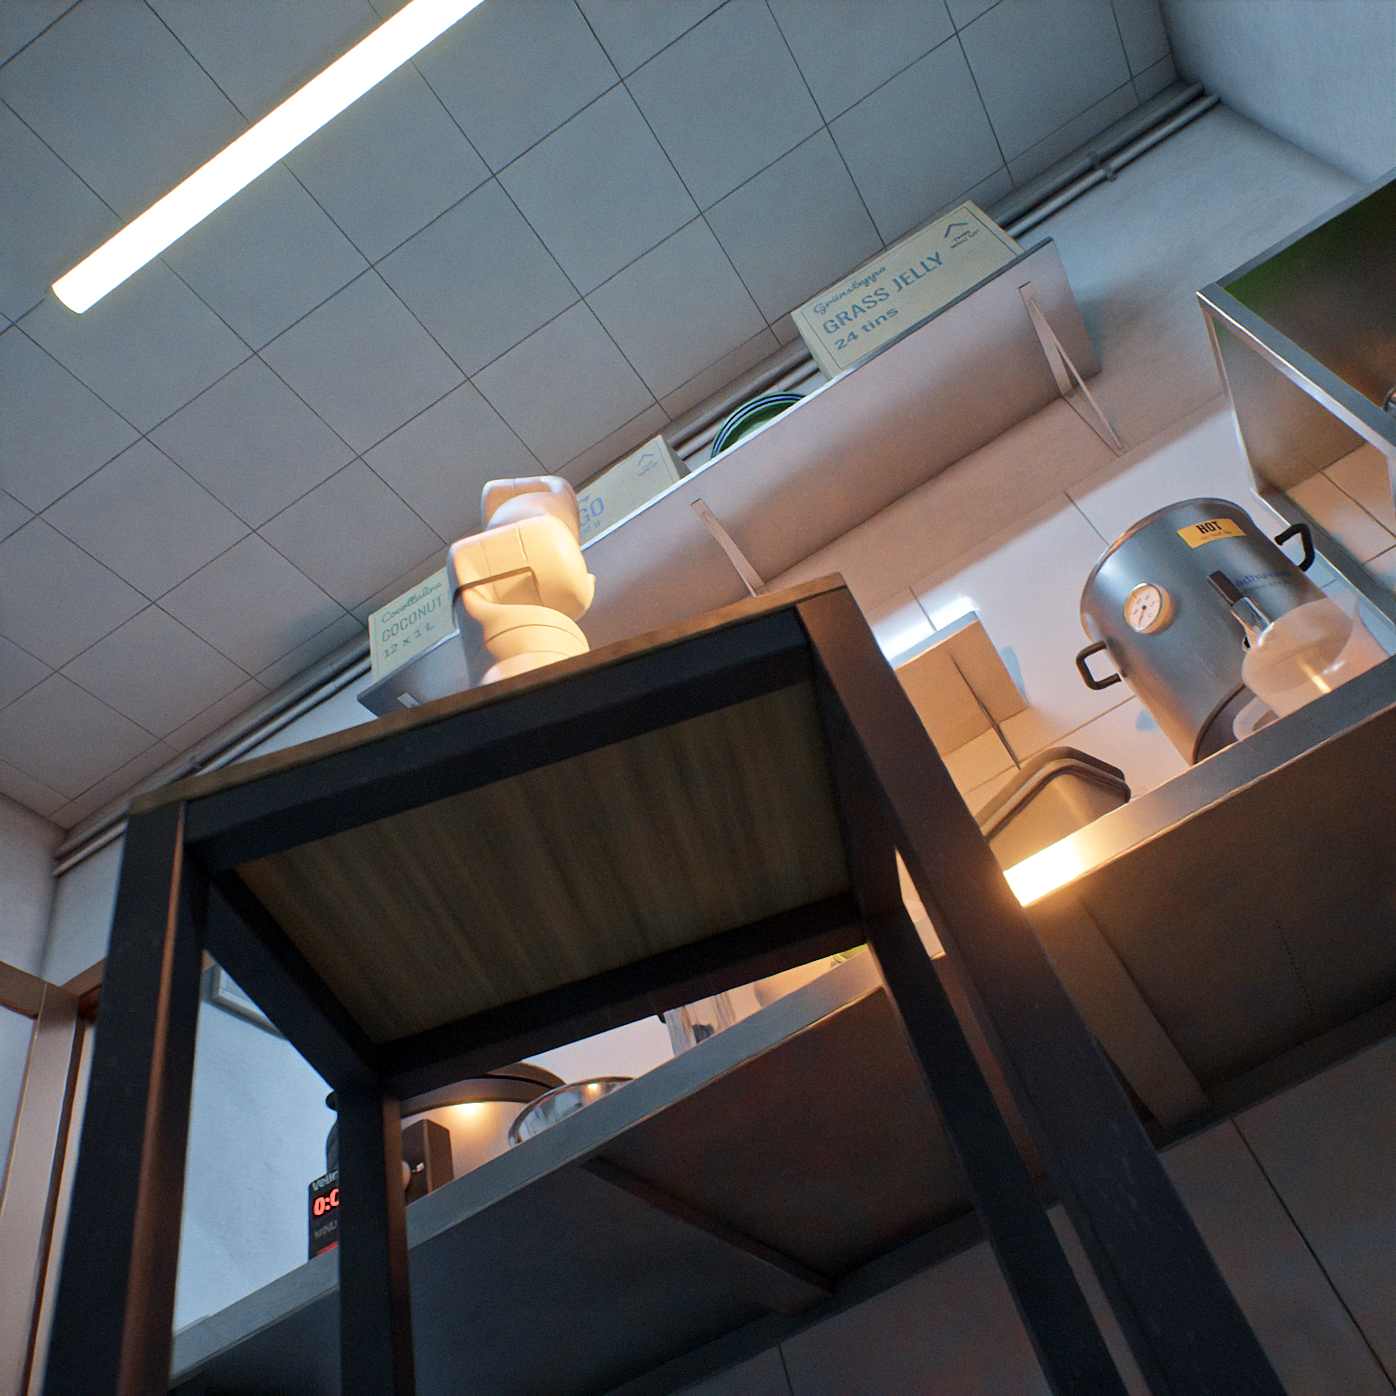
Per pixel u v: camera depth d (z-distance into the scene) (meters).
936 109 2.431
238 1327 1.088
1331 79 1.987
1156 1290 0.387
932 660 1.669
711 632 0.654
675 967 0.824
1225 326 1.496
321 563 2.763
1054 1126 0.430
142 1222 0.471
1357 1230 1.221
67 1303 0.452
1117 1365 1.259
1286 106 2.170
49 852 2.995
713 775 0.731
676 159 2.365
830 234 2.550
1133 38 2.438
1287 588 1.312
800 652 0.638
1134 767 1.647
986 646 1.678
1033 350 2.069
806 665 0.645
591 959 0.823
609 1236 1.217
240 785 0.640
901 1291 1.409
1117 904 1.040
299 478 2.610
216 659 2.864
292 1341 1.191
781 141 2.394
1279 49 2.084
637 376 2.654
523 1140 1.142
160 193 2.171
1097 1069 0.441
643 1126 1.007
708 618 0.659
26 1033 2.457
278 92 2.114
